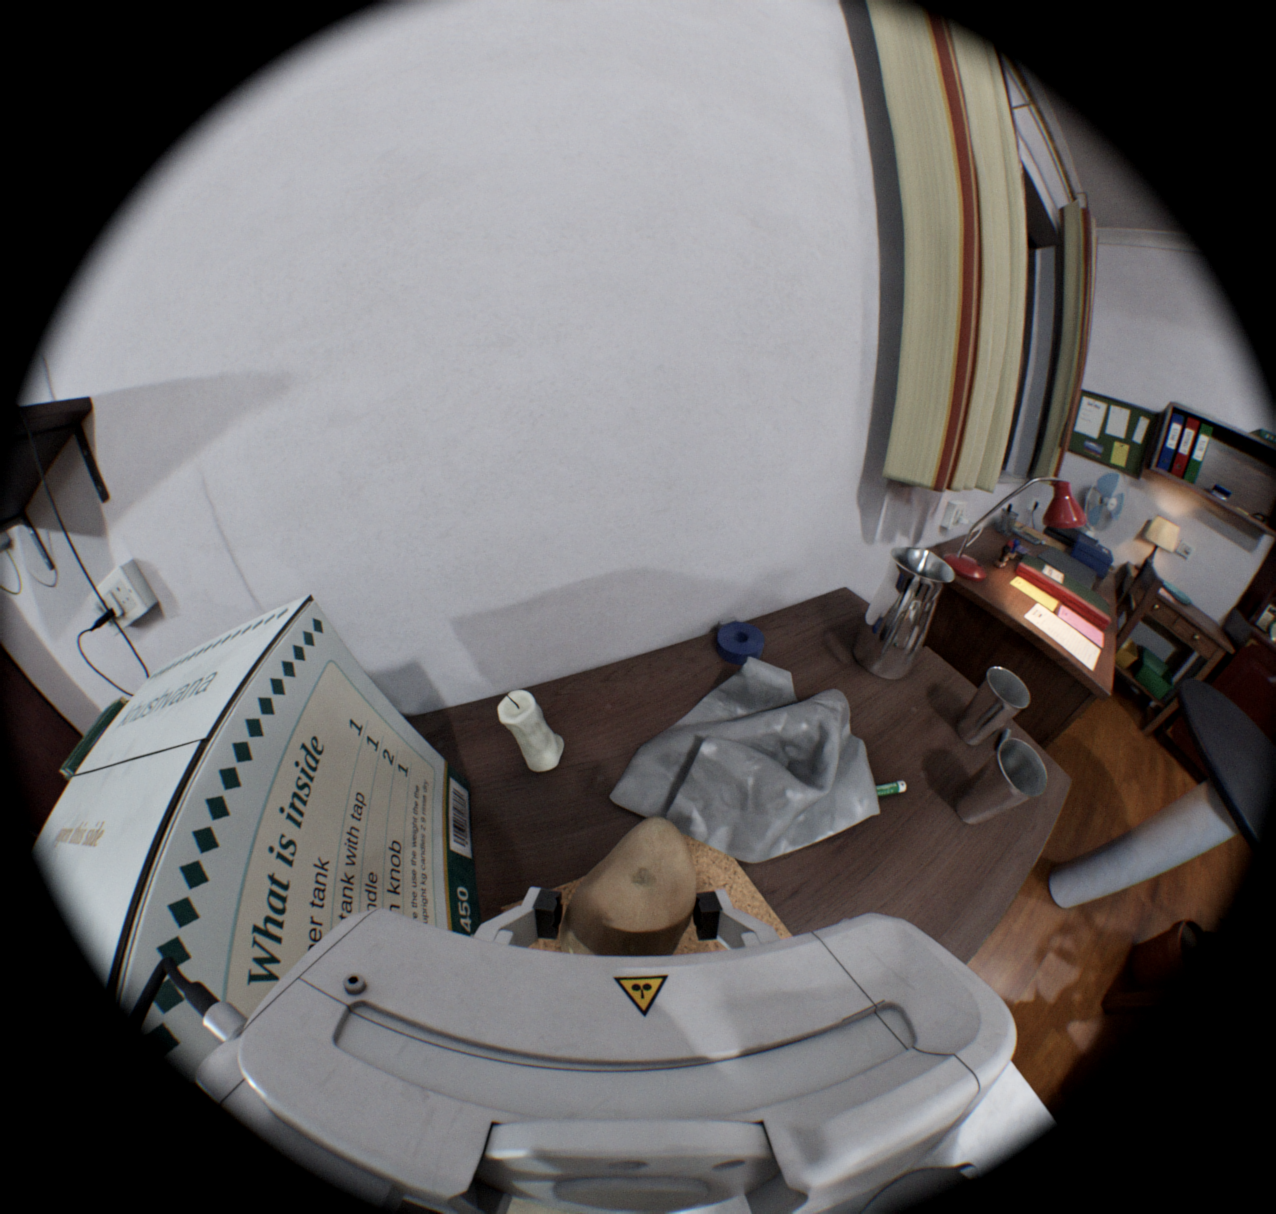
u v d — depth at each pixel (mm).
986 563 633
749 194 189
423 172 96
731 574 523
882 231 227
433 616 381
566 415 310
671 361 309
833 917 191
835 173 164
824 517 527
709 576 509
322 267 114
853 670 450
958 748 298
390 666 392
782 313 300
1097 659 282
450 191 122
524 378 272
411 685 423
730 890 233
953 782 264
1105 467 651
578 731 414
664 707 438
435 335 212
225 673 93
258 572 239
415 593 354
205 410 117
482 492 324
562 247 199
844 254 253
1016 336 225
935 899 168
